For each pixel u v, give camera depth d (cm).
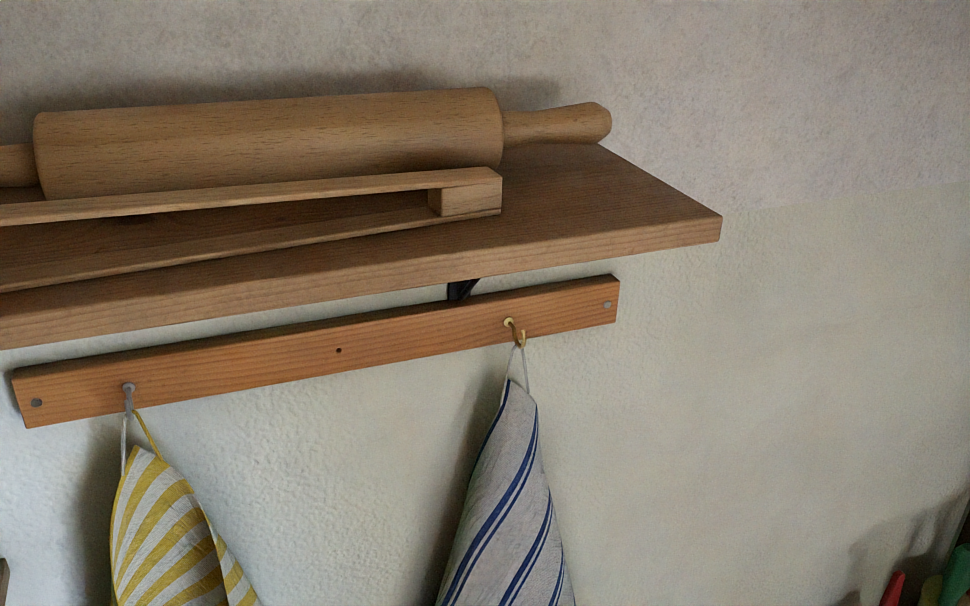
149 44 51.6
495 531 73.5
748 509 97.7
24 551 65.2
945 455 107.9
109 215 39.0
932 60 75.5
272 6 53.1
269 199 42.0
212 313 40.0
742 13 65.9
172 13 51.2
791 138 73.8
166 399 61.5
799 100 72.1
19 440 60.7
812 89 72.0
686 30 64.8
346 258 42.6
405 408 72.2
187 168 46.5
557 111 54.6
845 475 101.7
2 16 48.1
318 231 44.8
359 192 44.0
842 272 84.4
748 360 85.5
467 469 78.3
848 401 94.9
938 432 104.7
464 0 57.4
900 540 114.0
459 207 47.0
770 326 84.3
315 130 48.2
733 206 75.0
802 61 70.3
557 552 77.5
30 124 51.3
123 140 45.3
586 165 57.1
